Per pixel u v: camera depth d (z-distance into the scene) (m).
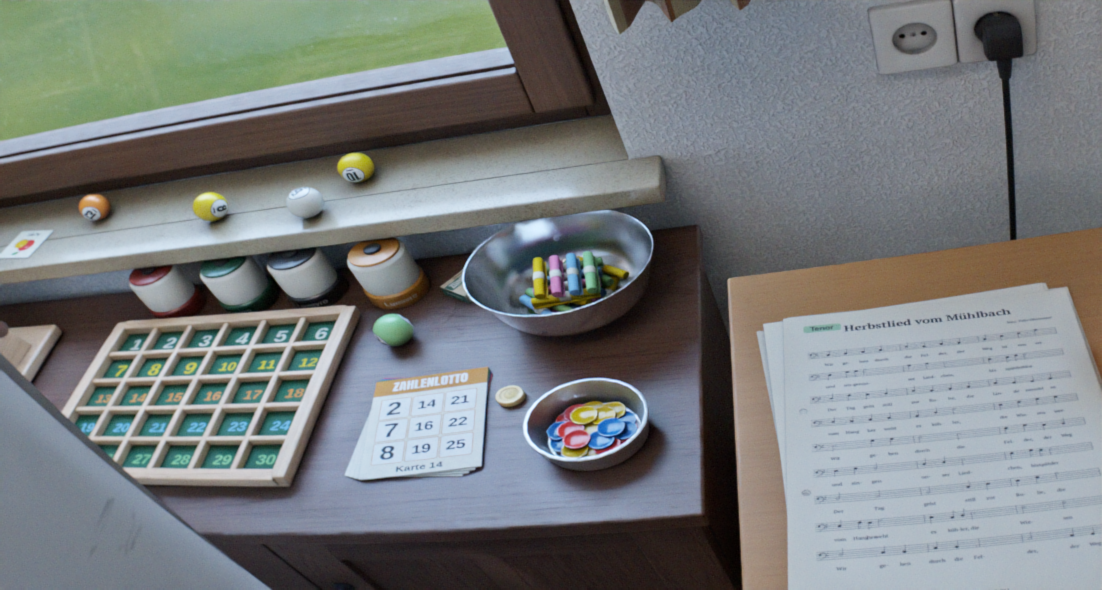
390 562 0.812
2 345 0.958
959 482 0.608
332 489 0.783
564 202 0.947
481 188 0.986
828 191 1.016
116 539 0.421
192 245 0.993
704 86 0.929
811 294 0.805
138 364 0.959
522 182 0.982
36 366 0.985
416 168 1.045
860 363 0.720
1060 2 0.866
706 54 0.905
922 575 0.551
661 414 0.804
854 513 0.603
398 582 0.842
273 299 1.033
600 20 0.880
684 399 0.815
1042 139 0.972
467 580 0.833
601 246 0.977
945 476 0.614
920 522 0.586
